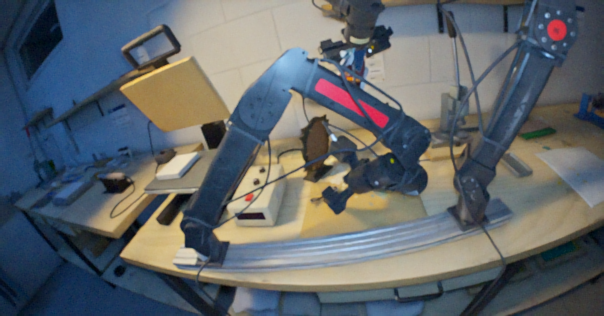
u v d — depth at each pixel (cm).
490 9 58.6
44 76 102.4
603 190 24.3
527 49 16.9
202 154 72.2
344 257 36.3
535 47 16.2
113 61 91.6
